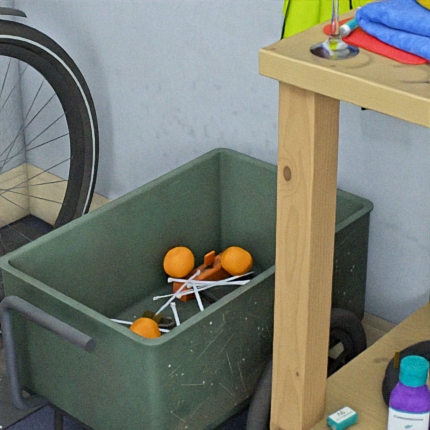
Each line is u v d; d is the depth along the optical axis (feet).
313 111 5.052
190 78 8.034
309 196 5.224
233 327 6.115
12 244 9.419
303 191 5.241
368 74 4.725
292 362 5.647
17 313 6.489
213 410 6.209
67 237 6.757
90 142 8.405
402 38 4.890
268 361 6.338
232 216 7.664
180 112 8.215
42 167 9.624
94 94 8.838
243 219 7.597
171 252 7.364
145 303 7.365
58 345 6.293
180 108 8.202
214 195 7.611
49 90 9.225
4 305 6.167
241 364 6.270
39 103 9.374
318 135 5.123
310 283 5.417
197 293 7.240
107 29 8.494
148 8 8.112
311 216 5.264
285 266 5.475
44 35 7.854
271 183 7.304
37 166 9.671
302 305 5.474
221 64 7.776
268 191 7.346
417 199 6.932
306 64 4.865
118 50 8.481
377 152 7.048
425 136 6.744
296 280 5.451
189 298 7.353
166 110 8.314
